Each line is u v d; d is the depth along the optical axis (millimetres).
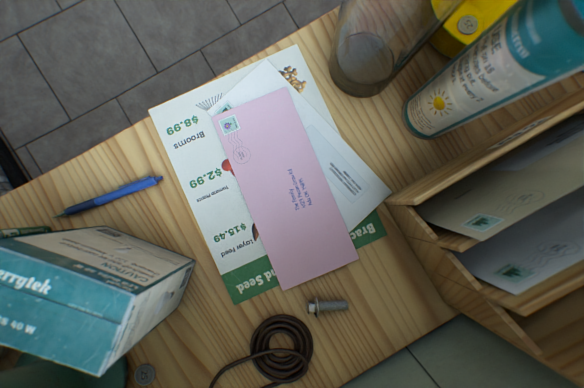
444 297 284
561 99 285
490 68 176
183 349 292
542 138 278
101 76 1099
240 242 295
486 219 203
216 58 1103
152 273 223
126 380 287
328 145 298
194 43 1105
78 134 1089
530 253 209
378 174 301
